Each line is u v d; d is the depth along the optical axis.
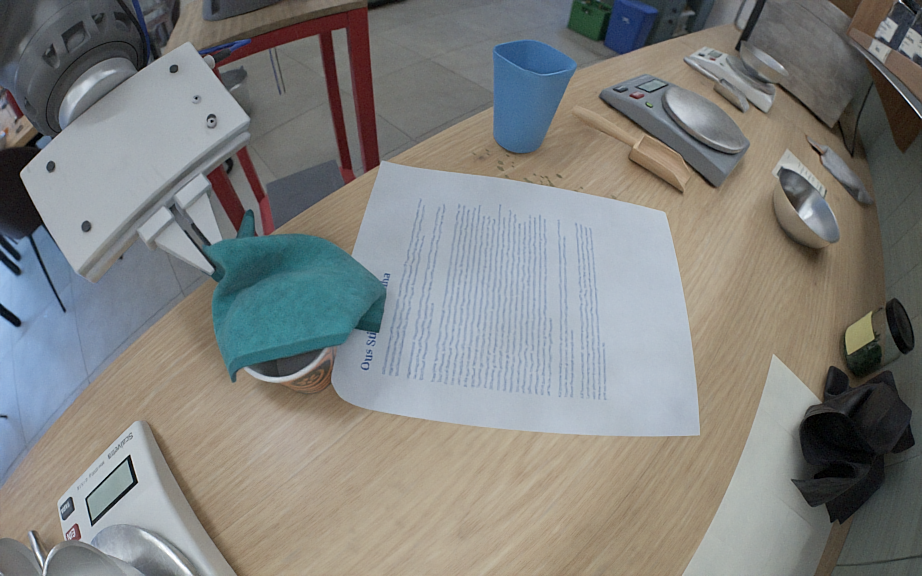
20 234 0.786
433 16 2.520
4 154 0.531
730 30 0.843
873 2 0.252
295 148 1.633
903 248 0.317
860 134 0.680
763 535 0.192
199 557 0.147
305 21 0.510
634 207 0.341
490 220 0.318
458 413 0.239
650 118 0.388
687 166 0.389
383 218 0.311
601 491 0.217
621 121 0.417
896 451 0.151
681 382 0.257
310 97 1.854
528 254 0.303
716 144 0.350
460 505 0.210
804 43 0.507
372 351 0.255
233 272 0.187
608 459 0.228
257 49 0.507
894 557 0.097
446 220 0.315
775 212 0.365
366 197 0.323
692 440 0.235
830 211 0.330
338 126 1.199
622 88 0.413
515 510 0.210
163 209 0.164
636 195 0.351
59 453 0.175
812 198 0.353
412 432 0.231
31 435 0.800
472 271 0.292
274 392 0.235
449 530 0.202
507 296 0.284
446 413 0.239
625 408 0.246
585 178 0.355
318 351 0.245
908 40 0.144
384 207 0.317
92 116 0.129
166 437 0.207
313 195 1.164
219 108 0.180
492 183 0.339
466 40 2.294
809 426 0.228
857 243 0.380
